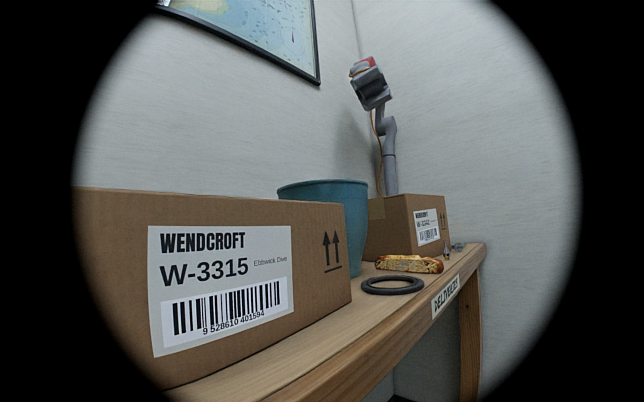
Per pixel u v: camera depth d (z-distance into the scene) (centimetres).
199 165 44.2
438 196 56.5
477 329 61.5
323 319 21.8
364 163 91.0
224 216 15.5
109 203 10.3
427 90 81.7
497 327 62.2
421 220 49.1
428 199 52.7
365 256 54.5
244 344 15.0
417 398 76.8
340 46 91.9
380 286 31.8
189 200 13.8
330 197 35.5
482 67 68.3
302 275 20.6
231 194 48.4
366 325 19.6
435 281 31.3
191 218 13.7
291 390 11.5
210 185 45.3
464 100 72.6
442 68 77.7
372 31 99.5
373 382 15.8
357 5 106.1
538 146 57.7
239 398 10.7
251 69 56.8
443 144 77.4
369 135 97.6
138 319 10.4
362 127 94.2
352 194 37.0
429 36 80.9
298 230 21.0
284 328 18.0
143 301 10.8
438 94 78.8
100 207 9.9
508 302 61.0
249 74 56.1
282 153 60.5
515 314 59.1
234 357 14.2
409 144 86.2
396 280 34.3
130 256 10.7
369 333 17.9
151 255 11.5
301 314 19.7
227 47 52.1
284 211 20.0
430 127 80.7
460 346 64.3
